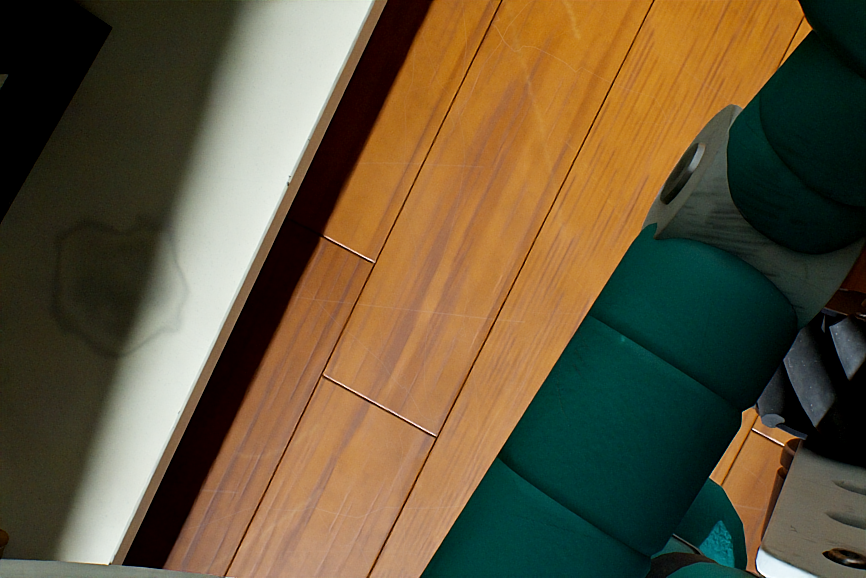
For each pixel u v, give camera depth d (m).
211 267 0.753
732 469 0.829
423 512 0.863
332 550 0.874
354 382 0.866
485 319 0.850
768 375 0.149
